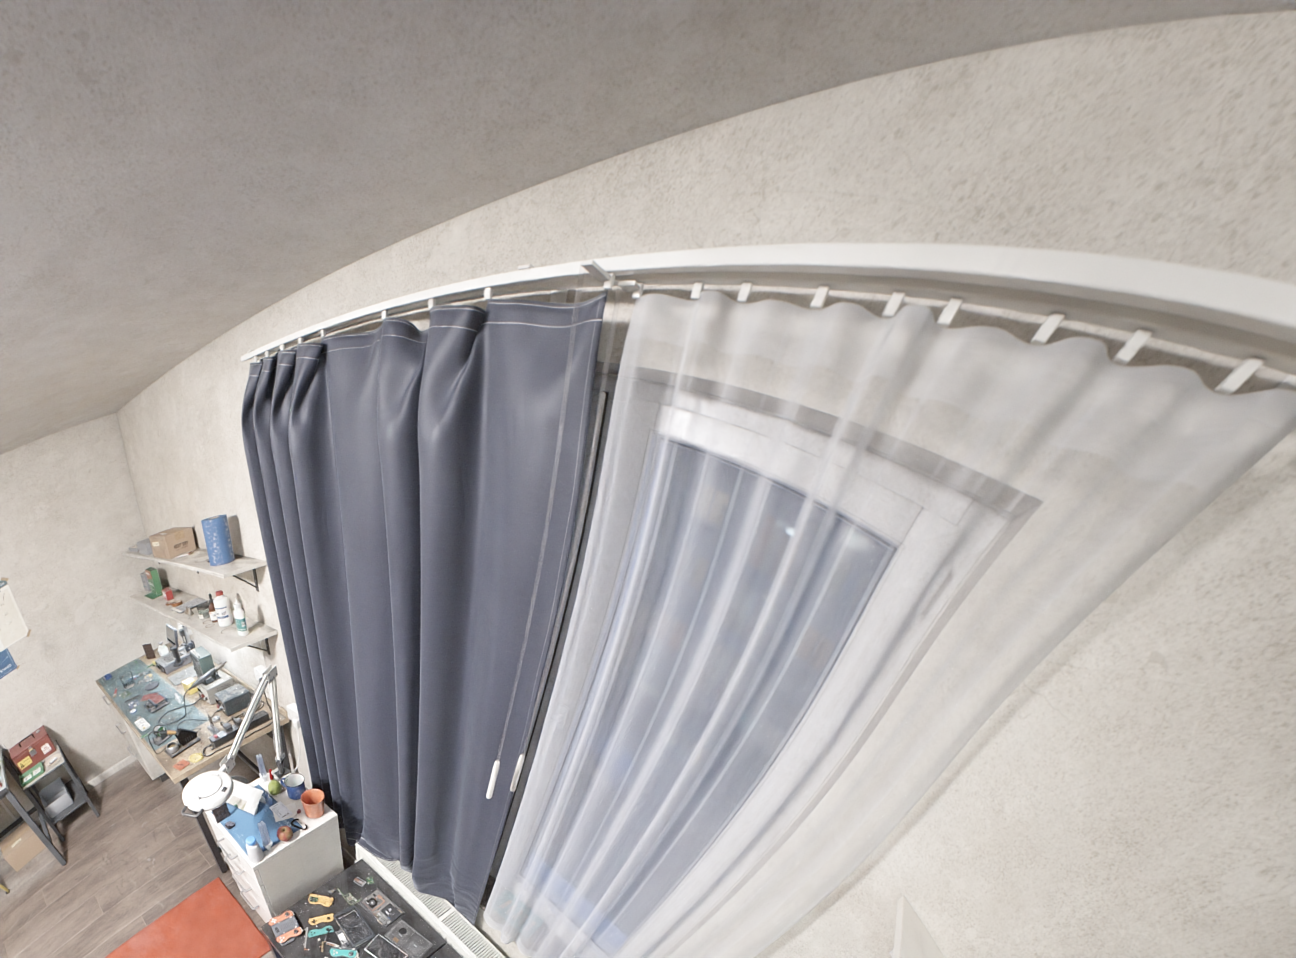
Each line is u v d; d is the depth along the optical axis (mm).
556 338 196
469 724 1072
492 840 1317
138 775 3000
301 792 1800
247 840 1591
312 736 1775
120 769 3052
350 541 844
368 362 376
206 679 1991
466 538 654
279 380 460
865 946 525
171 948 2317
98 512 1494
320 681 1397
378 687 1216
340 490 731
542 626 704
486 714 972
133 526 1718
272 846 1715
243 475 989
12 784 2467
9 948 2360
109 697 2241
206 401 730
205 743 1925
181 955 2296
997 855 203
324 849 1896
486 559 670
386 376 372
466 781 1225
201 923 2381
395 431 480
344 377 428
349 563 910
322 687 1421
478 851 1411
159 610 1853
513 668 822
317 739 1712
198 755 1872
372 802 1682
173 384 696
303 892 2027
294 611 1198
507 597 690
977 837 229
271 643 1689
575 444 351
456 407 381
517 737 971
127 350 377
